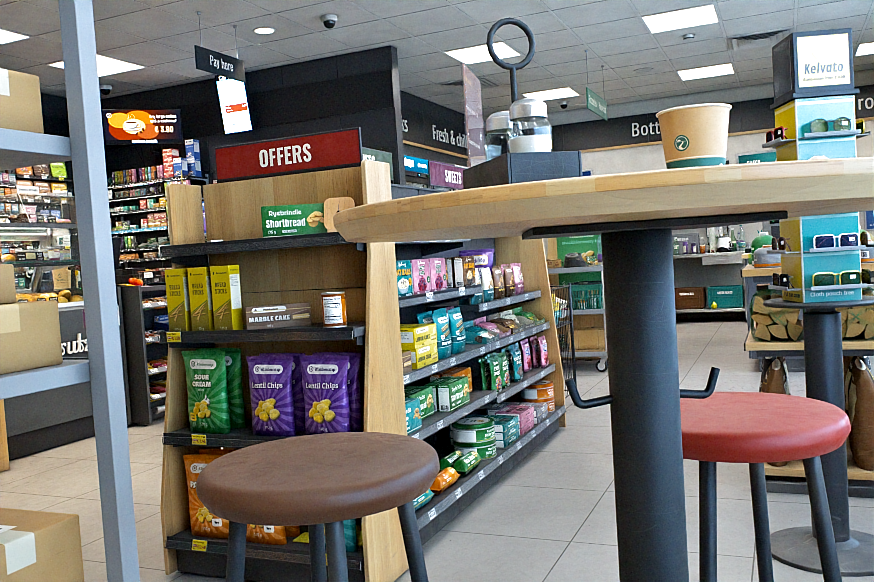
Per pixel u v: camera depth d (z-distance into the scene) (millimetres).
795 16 6907
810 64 2402
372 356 2438
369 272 2454
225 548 2575
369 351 2425
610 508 3116
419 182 7617
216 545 2592
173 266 2776
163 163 8121
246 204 2823
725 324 9529
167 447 2702
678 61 8361
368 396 2408
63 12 1210
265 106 7554
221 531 2634
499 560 2661
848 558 2431
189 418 2683
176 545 2655
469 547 2797
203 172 7925
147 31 6172
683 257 9820
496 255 4617
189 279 2643
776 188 550
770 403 1279
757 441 1109
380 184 2532
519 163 695
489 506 3236
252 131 7657
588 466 3734
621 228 758
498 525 3004
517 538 2855
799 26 7262
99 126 1233
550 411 4359
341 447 1165
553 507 3172
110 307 1239
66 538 1230
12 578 1141
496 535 2899
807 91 2407
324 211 2570
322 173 2689
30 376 1144
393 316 2579
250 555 2532
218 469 1092
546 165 702
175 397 2747
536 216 591
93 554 2969
